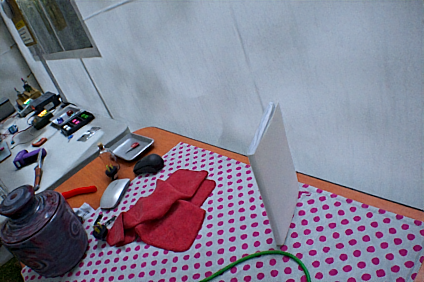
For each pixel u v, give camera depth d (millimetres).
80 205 850
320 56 496
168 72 882
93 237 710
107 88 1336
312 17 462
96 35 1094
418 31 356
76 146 1207
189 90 859
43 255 583
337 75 493
